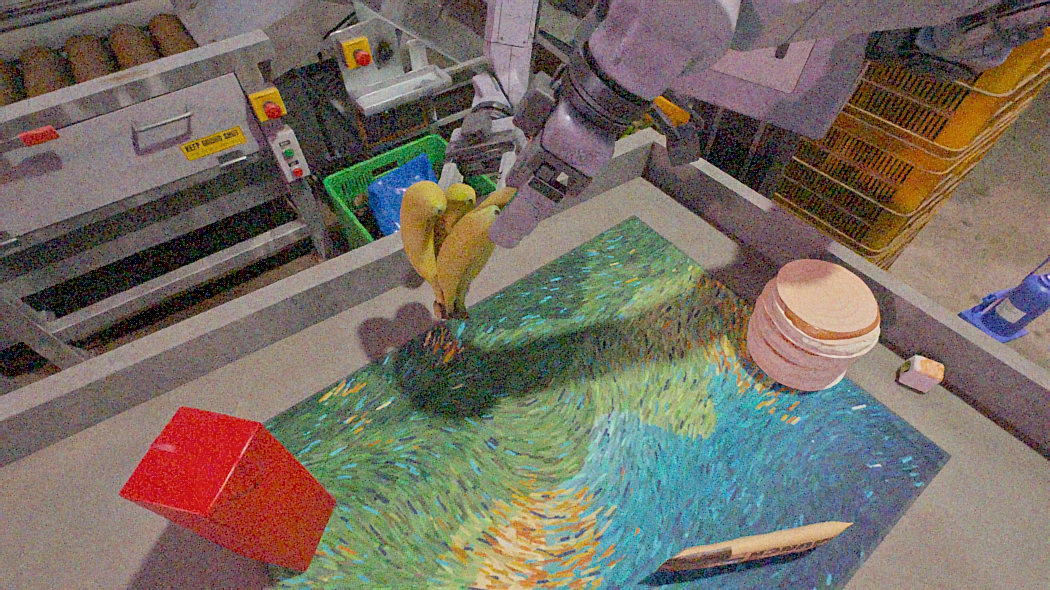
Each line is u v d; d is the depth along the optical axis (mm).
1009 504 533
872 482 547
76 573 496
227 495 356
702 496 538
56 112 1058
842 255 671
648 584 486
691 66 330
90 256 1328
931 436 582
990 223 1842
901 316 636
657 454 568
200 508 342
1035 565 496
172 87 1154
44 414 550
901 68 1042
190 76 1162
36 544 513
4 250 1157
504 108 659
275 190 1525
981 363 584
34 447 571
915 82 1013
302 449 574
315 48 1341
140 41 1571
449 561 500
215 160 1308
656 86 333
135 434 589
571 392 619
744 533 515
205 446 370
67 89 1090
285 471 426
